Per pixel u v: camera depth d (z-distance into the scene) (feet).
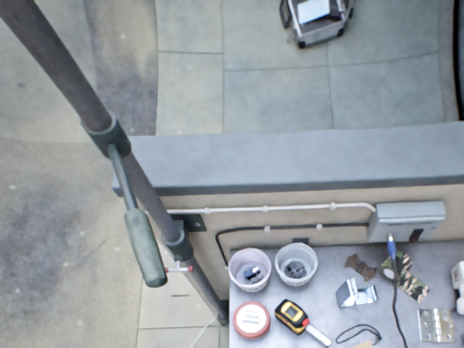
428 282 2.640
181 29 7.047
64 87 1.194
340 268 2.688
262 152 2.066
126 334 5.192
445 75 6.618
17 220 5.808
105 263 5.558
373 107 6.460
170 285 5.428
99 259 5.582
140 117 6.458
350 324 2.547
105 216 5.825
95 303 5.351
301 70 6.757
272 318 2.570
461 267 2.492
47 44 1.112
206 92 6.626
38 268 5.544
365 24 7.019
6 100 6.474
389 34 6.933
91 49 6.858
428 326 2.520
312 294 2.624
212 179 2.012
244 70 6.776
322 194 2.125
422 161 2.029
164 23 7.073
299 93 6.591
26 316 5.300
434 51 6.776
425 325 2.536
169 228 2.031
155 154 2.071
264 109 6.487
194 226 2.396
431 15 6.981
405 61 6.749
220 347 5.110
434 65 6.692
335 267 2.691
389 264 2.501
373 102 6.495
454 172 2.002
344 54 6.846
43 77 6.646
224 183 2.005
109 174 6.083
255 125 6.376
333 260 2.710
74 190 5.987
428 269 2.673
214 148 2.080
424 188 2.109
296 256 2.689
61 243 5.678
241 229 2.443
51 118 6.417
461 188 2.126
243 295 2.630
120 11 7.100
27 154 6.192
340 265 2.695
